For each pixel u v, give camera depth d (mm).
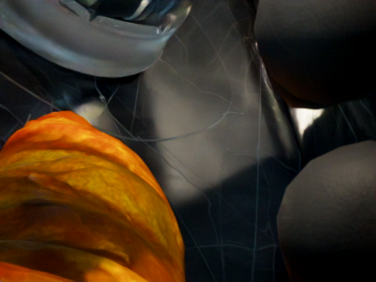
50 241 172
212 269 255
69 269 156
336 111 295
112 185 190
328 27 93
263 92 318
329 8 93
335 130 294
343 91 96
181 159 273
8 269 142
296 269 91
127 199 189
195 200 266
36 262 157
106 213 184
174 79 293
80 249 170
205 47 313
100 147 205
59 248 160
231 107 302
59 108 255
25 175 189
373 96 284
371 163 89
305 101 101
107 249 172
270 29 96
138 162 207
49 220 176
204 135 286
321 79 95
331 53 93
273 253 273
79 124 224
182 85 293
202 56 309
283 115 317
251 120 304
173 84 291
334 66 93
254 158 294
